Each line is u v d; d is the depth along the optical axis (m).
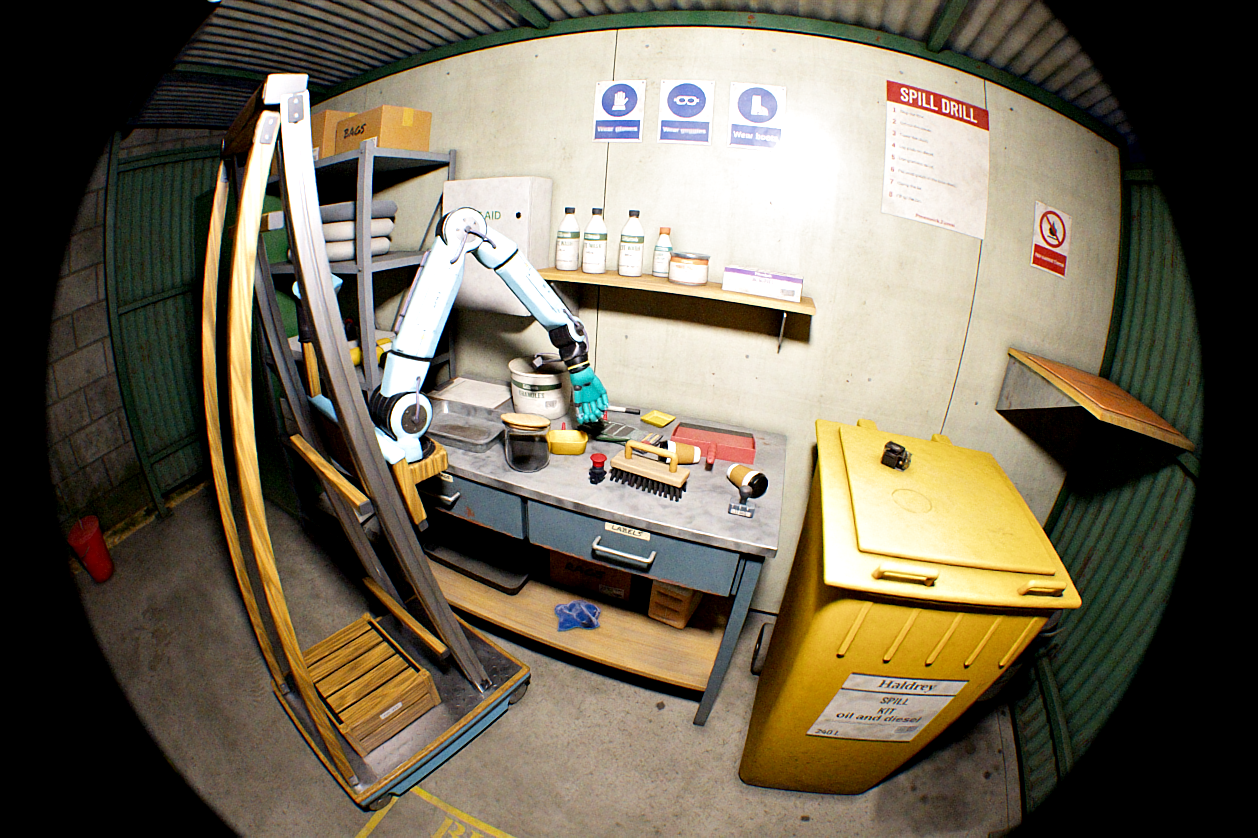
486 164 1.523
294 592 1.606
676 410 1.609
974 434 1.268
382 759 0.904
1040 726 0.796
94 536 1.055
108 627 0.879
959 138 0.984
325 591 1.665
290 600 1.556
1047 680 0.860
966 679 0.666
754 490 1.125
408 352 0.929
